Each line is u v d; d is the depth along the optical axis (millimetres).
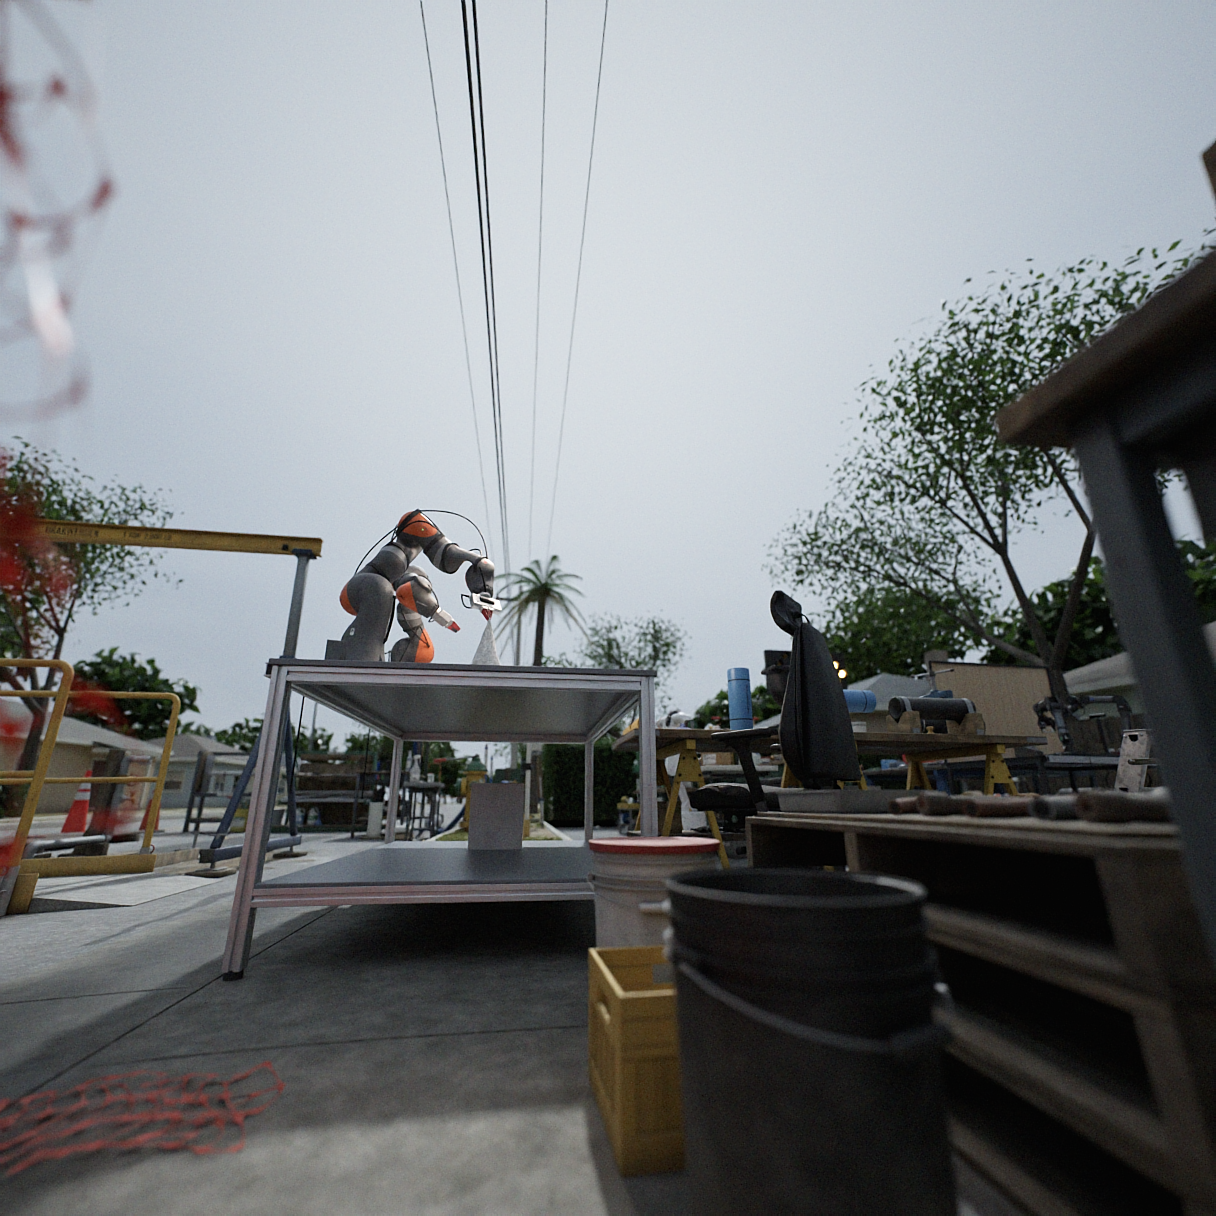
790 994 535
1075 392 551
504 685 1914
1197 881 475
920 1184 510
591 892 1789
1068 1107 658
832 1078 517
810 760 1867
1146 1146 584
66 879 3343
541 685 1931
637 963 1078
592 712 2791
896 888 704
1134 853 599
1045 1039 877
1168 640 499
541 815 7238
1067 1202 714
